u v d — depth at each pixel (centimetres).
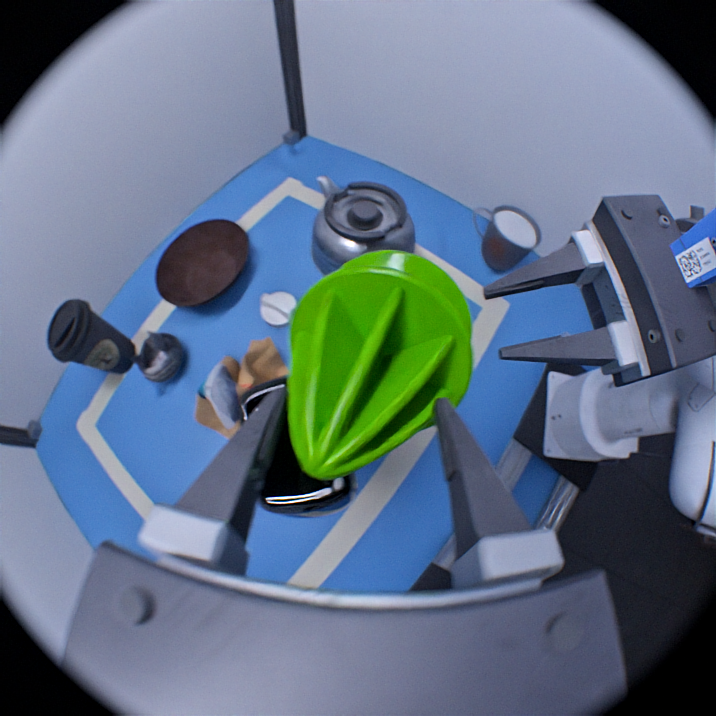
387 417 8.9
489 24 18.6
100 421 38.2
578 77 18.3
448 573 31.2
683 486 12.2
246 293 45.4
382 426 8.8
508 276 12.8
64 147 18.9
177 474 36.9
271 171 54.2
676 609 79.9
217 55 27.5
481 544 5.4
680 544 99.7
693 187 16.9
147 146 31.7
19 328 26.6
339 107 46.7
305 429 8.6
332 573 34.1
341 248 39.8
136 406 39.4
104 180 29.0
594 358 10.4
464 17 19.2
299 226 49.5
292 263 47.2
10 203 15.8
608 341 10.2
